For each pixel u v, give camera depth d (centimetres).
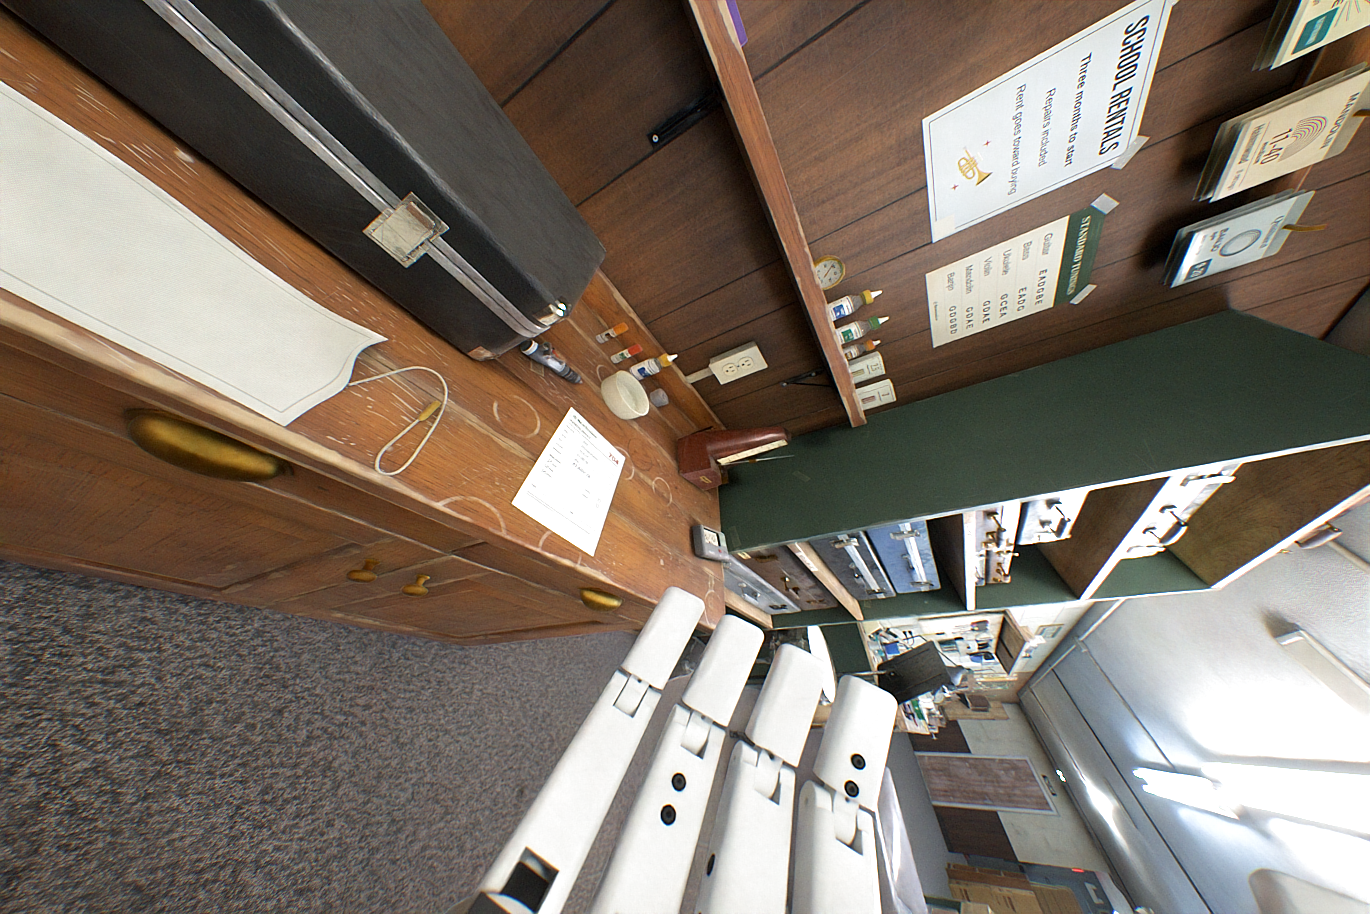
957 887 567.4
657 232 63.1
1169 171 54.9
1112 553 85.9
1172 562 109.4
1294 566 101.8
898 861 178.4
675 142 53.4
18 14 21.4
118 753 59.1
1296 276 66.6
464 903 5.7
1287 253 63.5
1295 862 151.5
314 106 24.3
